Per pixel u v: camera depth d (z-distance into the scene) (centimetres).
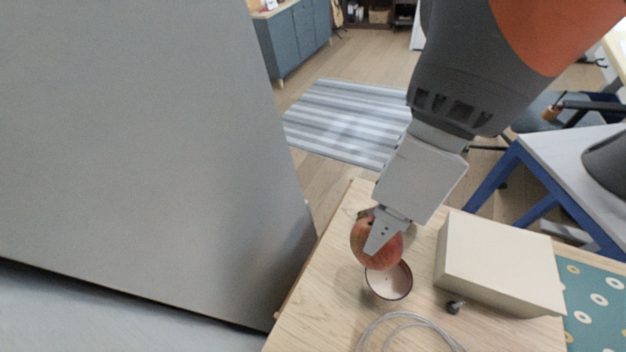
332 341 38.7
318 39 318.3
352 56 321.6
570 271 41.3
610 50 118.5
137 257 30.7
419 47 303.3
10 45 16.9
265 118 45.2
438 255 43.5
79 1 19.2
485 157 173.8
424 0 22.5
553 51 14.7
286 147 55.5
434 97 18.5
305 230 85.8
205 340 38.9
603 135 62.6
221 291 50.2
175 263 36.6
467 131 19.6
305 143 208.6
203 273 43.2
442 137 20.3
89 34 20.3
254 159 46.1
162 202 31.4
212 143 35.8
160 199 31.0
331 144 203.5
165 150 29.5
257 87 40.6
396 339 37.8
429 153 19.1
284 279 82.3
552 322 36.9
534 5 13.6
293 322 41.2
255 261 59.4
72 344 18.2
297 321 41.2
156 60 25.5
